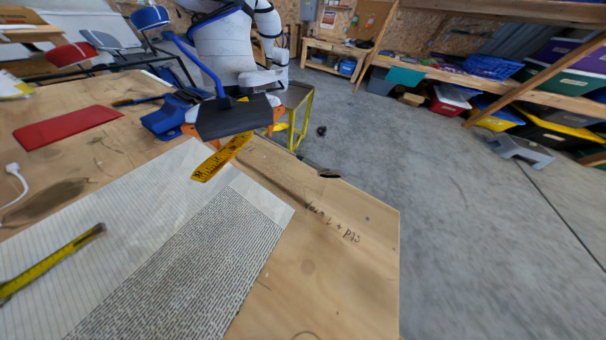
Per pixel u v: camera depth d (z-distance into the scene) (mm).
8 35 1205
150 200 321
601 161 1424
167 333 198
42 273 227
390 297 245
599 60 1202
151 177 360
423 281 713
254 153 450
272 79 195
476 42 2023
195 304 219
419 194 1074
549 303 697
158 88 694
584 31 1584
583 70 1273
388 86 2216
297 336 207
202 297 225
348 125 1656
